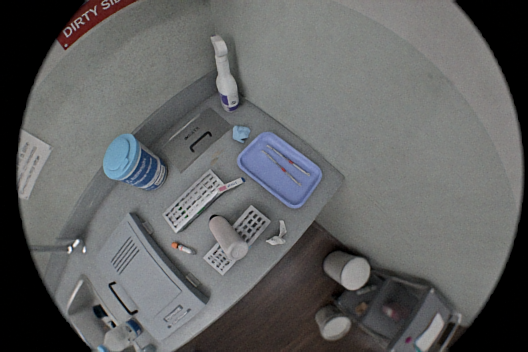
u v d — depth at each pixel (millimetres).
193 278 372
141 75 301
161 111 431
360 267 871
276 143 520
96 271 314
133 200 424
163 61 325
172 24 255
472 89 92
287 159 499
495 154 98
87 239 346
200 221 430
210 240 416
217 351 850
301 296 1112
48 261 187
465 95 107
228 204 453
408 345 335
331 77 281
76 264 296
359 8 136
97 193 365
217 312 345
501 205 105
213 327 948
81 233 343
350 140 380
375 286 991
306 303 1091
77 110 195
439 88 138
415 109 196
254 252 416
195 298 323
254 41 325
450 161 189
